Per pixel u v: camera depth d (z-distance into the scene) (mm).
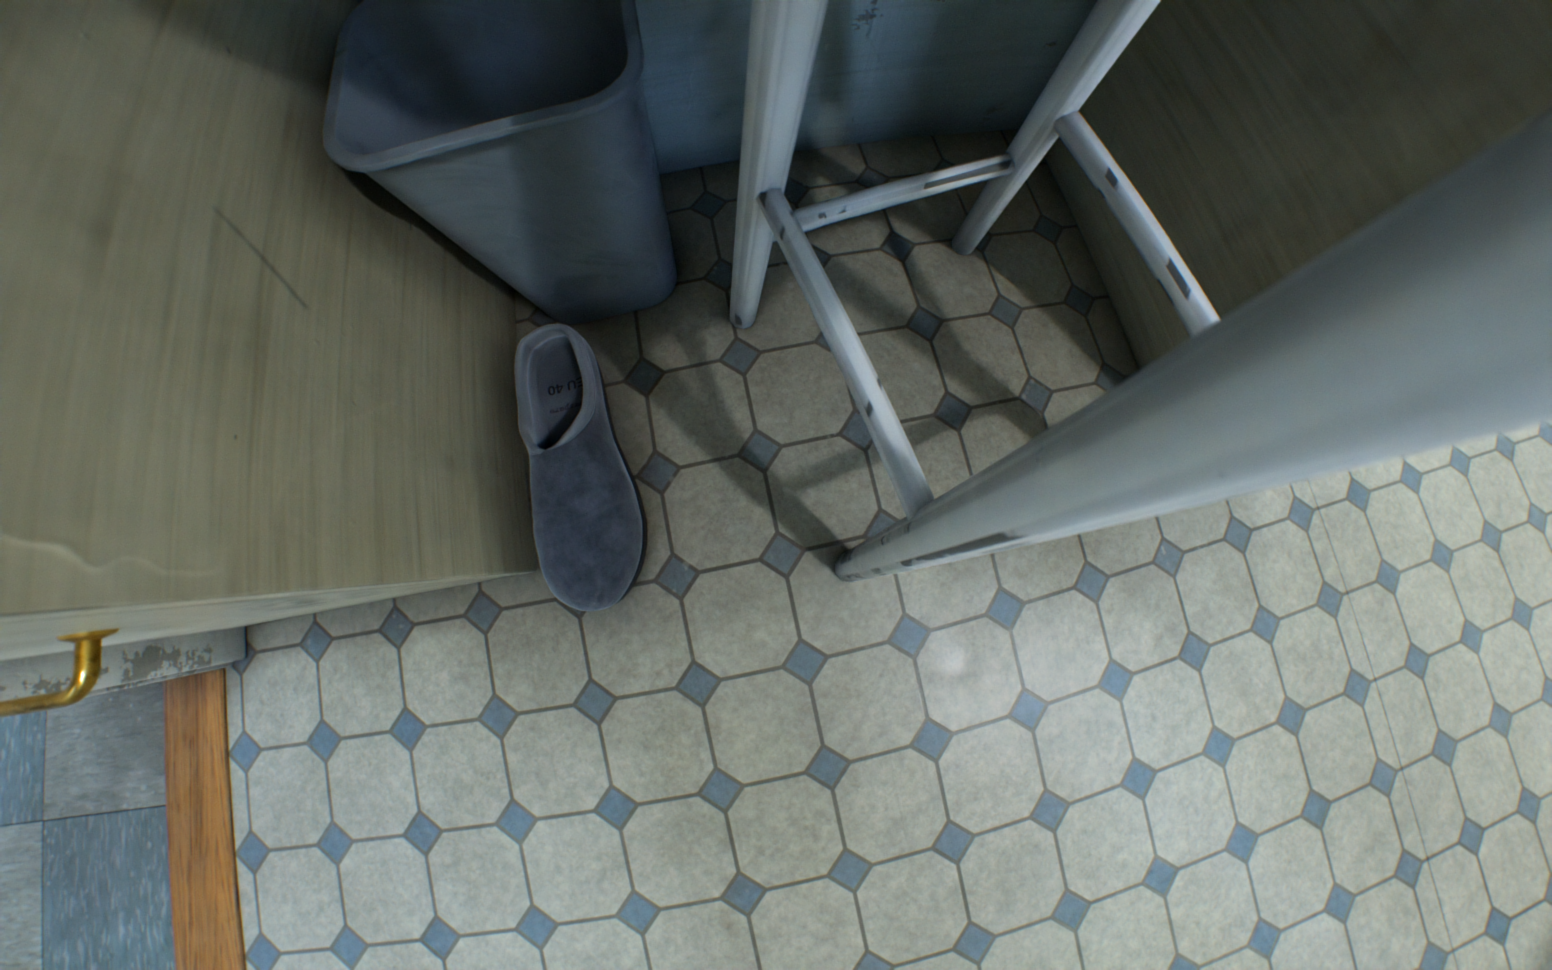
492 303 394
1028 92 445
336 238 221
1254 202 286
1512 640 374
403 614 381
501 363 395
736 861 343
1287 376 51
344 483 205
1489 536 397
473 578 312
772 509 403
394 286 264
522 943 326
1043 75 425
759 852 345
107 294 119
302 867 333
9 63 100
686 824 349
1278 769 353
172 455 133
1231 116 284
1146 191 371
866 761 360
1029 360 433
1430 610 381
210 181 156
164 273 137
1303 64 235
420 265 294
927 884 339
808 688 373
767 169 224
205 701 357
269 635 374
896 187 305
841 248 456
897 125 469
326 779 350
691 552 395
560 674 373
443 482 285
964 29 367
